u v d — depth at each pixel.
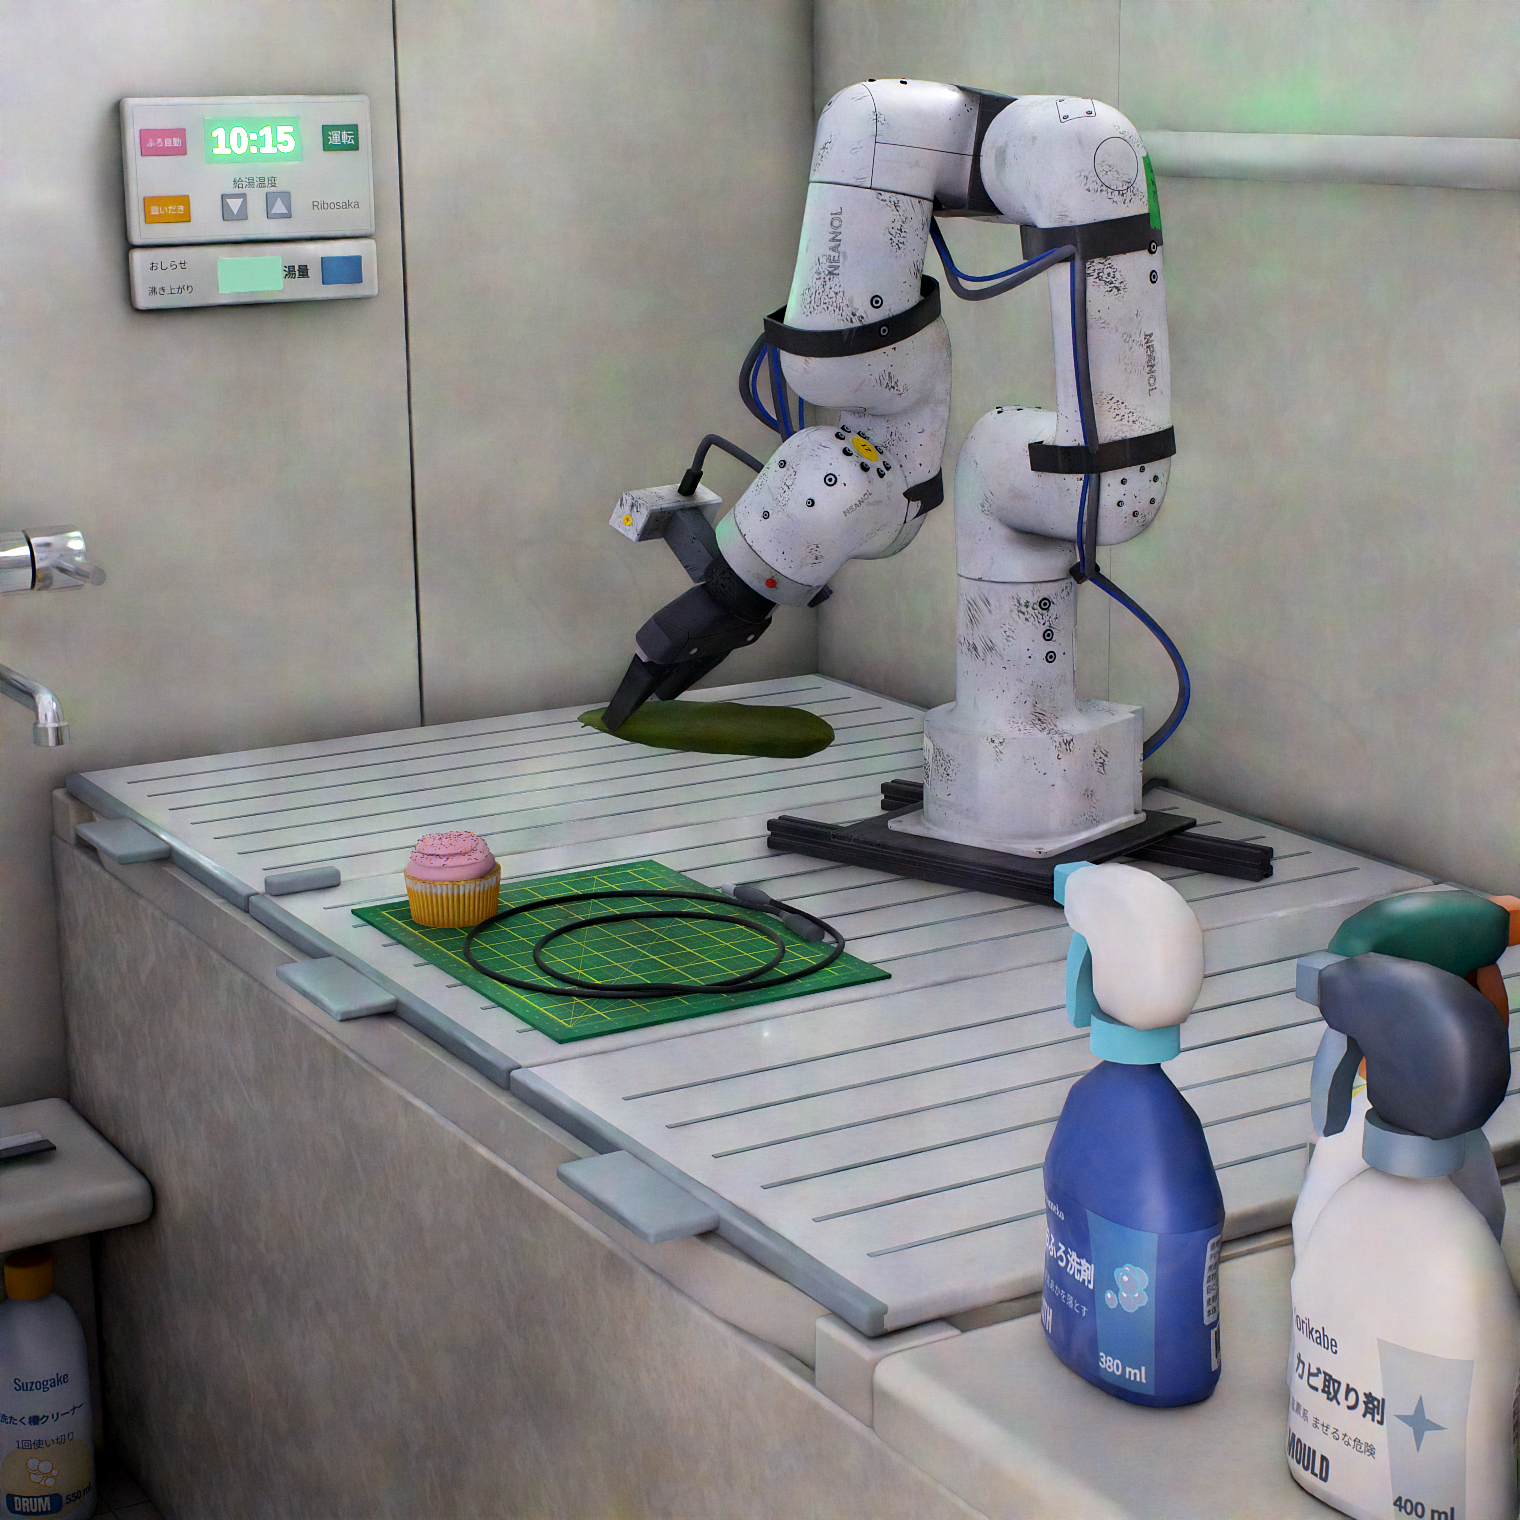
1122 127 1.721
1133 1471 1.135
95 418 2.206
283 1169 1.869
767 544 1.799
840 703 2.437
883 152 1.748
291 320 2.270
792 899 1.868
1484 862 1.880
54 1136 2.200
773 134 2.456
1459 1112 1.041
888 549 1.840
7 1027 2.266
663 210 2.417
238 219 2.212
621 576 2.465
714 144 2.429
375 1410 1.777
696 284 2.447
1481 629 1.855
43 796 2.244
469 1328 1.626
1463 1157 1.068
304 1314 1.870
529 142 2.343
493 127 2.325
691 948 1.756
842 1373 1.264
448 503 2.370
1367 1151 1.071
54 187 2.155
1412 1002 1.048
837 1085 1.527
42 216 2.155
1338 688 1.982
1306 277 1.956
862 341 1.761
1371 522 1.932
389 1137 1.697
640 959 1.736
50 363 2.180
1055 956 1.744
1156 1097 1.178
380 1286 1.742
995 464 1.838
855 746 2.283
